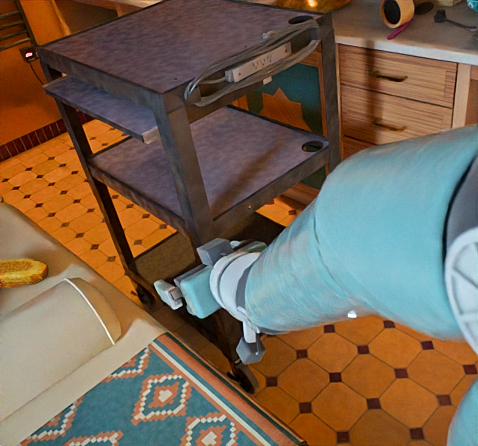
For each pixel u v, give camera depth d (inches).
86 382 40.29
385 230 7.94
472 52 61.01
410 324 8.56
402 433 63.77
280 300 15.03
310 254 11.40
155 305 87.08
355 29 73.00
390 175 8.34
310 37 56.42
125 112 54.62
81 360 41.26
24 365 39.08
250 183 62.23
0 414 38.39
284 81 85.79
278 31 53.55
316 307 13.13
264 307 17.05
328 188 10.35
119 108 55.65
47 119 140.91
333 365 72.63
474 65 61.47
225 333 65.07
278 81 86.83
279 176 61.89
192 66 51.95
